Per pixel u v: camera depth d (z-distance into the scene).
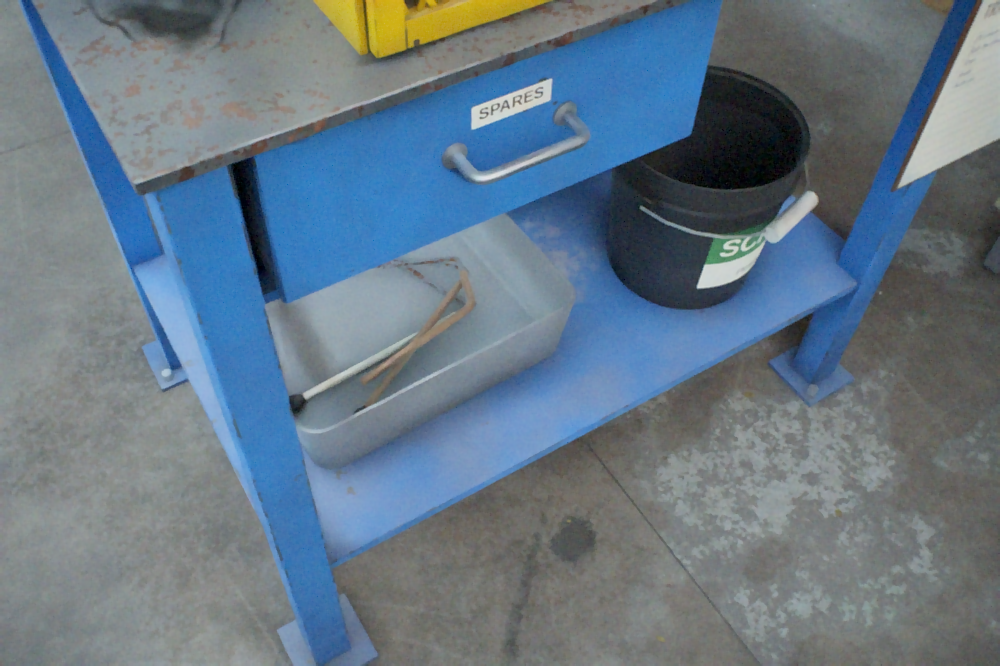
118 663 1.224
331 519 1.081
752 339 1.263
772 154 1.257
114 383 1.502
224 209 0.612
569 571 1.319
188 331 1.248
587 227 1.388
